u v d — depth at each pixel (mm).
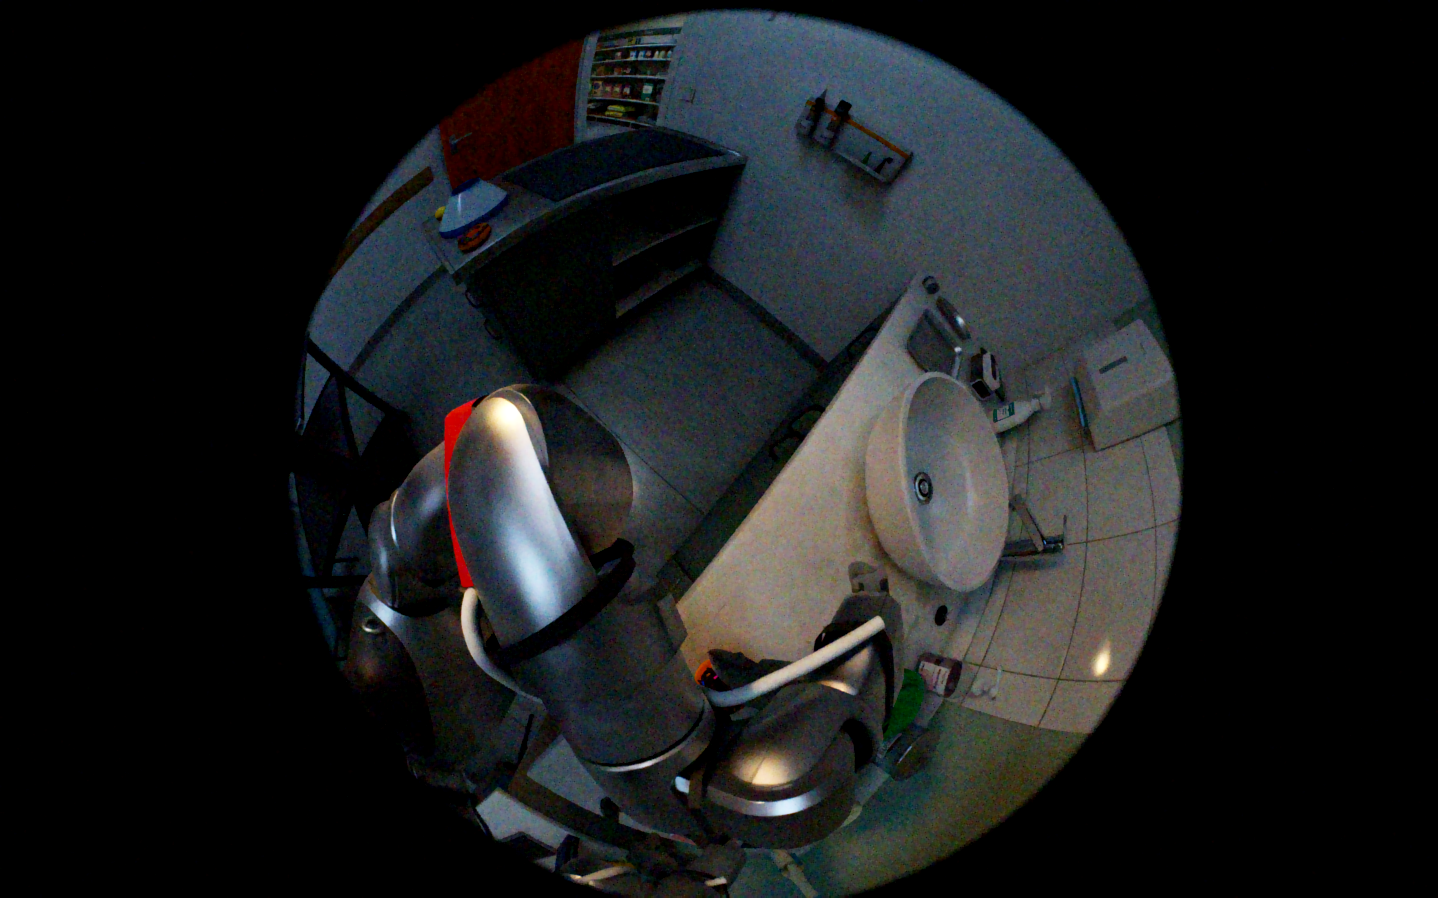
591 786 231
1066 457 438
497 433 68
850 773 52
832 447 494
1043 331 610
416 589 103
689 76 482
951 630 488
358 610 63
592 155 597
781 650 386
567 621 55
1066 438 459
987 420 471
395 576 87
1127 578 136
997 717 238
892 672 108
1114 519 225
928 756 237
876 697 94
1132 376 180
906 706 233
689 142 761
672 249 1392
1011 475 615
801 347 1621
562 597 58
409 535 79
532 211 480
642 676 62
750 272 1407
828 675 106
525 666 54
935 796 186
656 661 67
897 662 122
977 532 479
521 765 363
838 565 445
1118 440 258
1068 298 437
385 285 651
